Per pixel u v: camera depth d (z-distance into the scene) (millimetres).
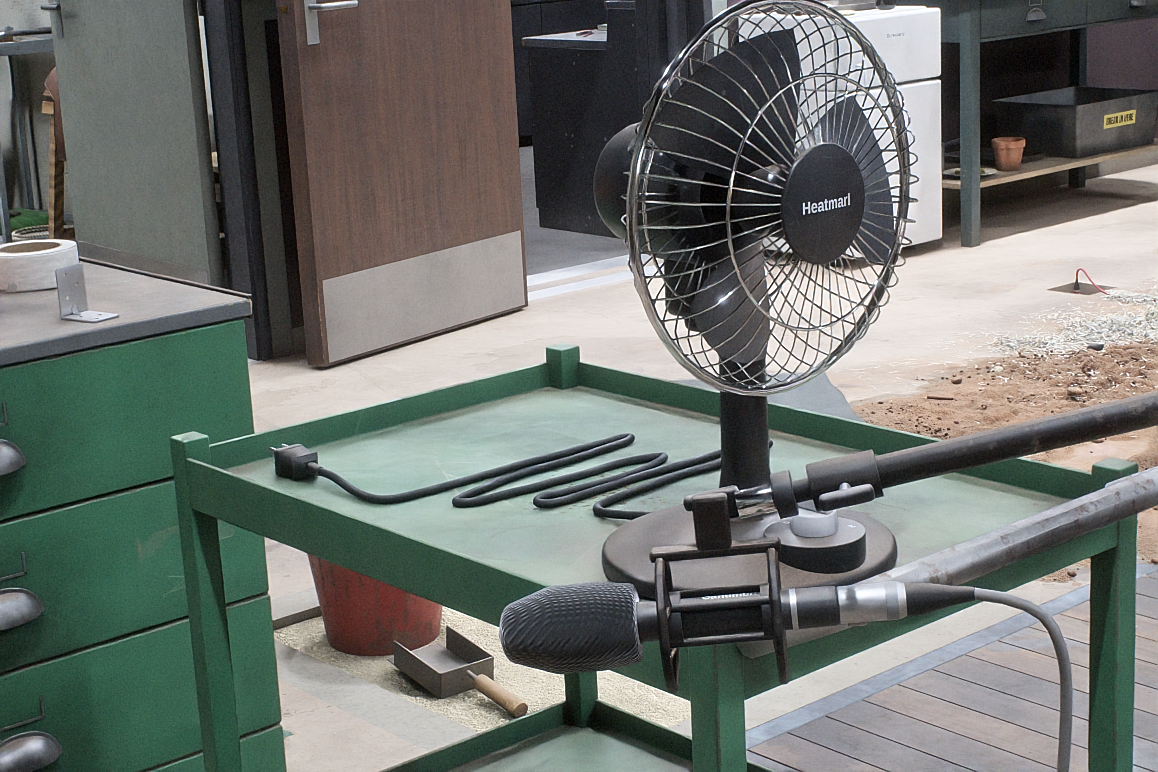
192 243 5996
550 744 2013
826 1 7078
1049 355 5485
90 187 6476
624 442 1748
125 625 2399
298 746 3228
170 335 2379
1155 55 8603
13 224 7698
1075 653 3435
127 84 6128
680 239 1371
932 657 3451
